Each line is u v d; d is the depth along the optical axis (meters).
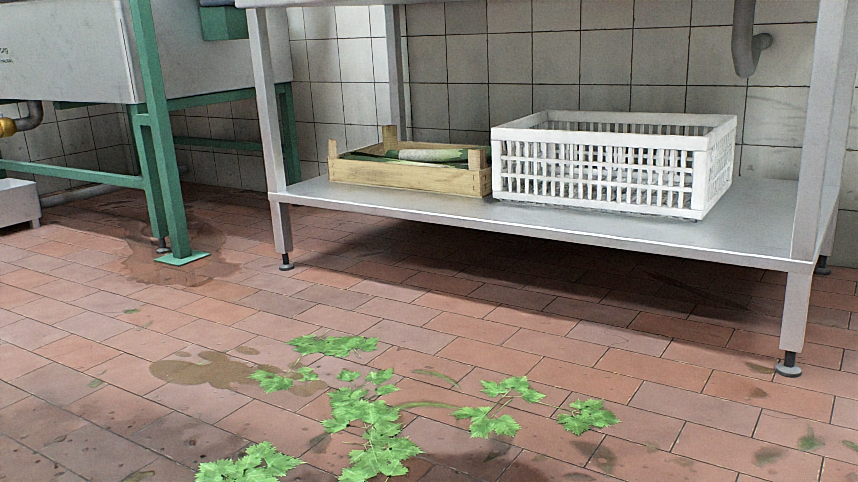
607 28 1.920
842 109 1.601
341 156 2.002
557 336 1.471
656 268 1.823
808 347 1.371
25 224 2.568
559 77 2.036
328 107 2.555
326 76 2.518
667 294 1.656
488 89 2.174
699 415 1.163
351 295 1.747
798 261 1.202
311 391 1.299
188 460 1.112
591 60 1.970
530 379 1.304
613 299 1.643
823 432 1.101
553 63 2.034
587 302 1.634
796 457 1.044
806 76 1.691
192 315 1.675
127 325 1.637
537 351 1.410
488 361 1.380
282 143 2.737
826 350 1.355
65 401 1.311
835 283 1.670
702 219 1.456
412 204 1.689
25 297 1.846
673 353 1.374
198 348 1.500
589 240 1.407
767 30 1.709
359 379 1.336
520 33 2.063
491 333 1.500
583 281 1.761
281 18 2.410
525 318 1.565
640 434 1.120
